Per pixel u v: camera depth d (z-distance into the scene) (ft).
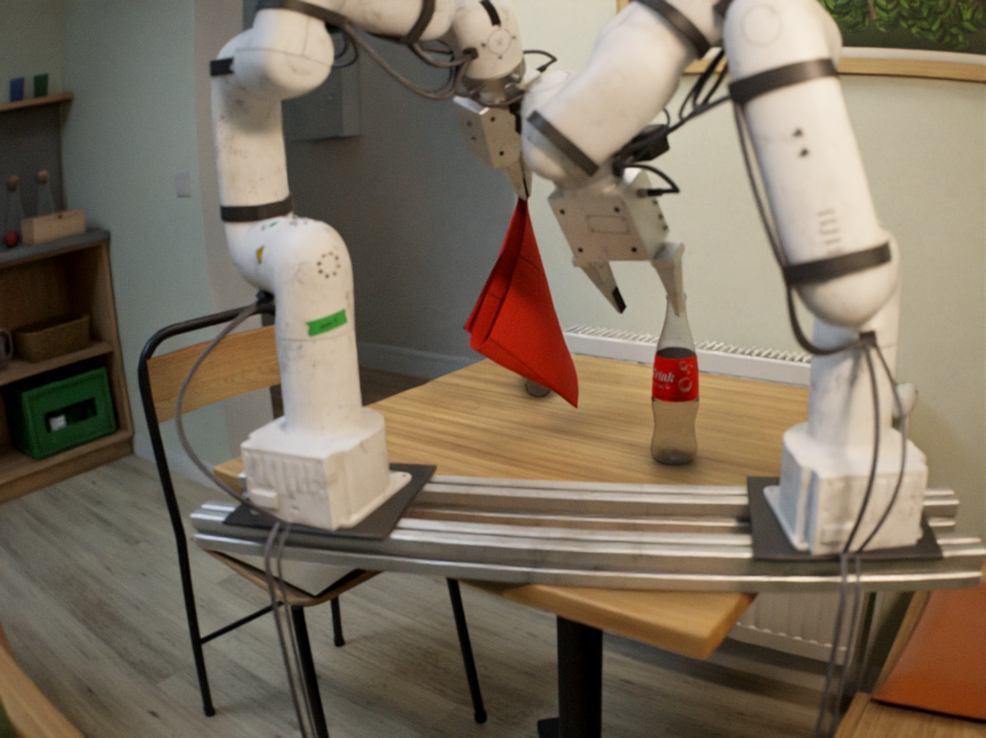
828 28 2.029
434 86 11.835
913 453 2.339
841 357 2.303
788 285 2.036
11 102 8.627
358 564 2.651
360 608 6.826
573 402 3.870
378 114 12.570
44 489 9.129
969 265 4.275
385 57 12.229
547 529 2.611
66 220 9.040
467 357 12.684
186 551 4.896
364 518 2.677
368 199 13.098
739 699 5.429
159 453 4.746
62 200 10.058
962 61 3.957
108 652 5.965
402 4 2.577
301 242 2.544
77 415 9.836
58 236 8.977
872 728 2.978
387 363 13.668
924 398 4.609
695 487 2.856
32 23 9.009
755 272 5.064
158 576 7.260
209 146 8.129
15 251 8.319
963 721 2.877
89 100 9.248
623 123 2.385
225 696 5.565
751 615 5.295
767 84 1.908
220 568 7.459
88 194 9.663
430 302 12.849
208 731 5.145
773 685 5.539
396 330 13.408
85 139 9.472
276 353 5.459
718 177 5.051
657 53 2.276
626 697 5.568
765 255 4.999
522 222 3.589
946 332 4.445
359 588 7.147
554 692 5.672
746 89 1.953
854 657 4.982
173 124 8.186
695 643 2.243
